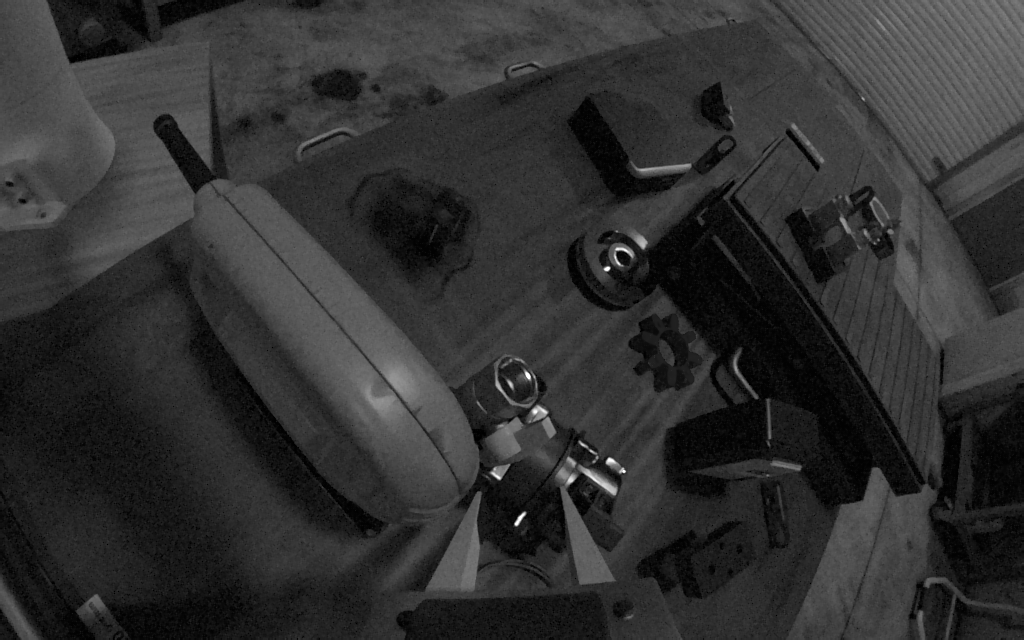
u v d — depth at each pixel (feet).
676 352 1.514
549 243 1.492
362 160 1.345
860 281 1.443
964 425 5.461
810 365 1.442
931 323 7.120
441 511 0.588
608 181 1.705
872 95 11.004
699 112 2.258
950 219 11.188
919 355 1.486
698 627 1.188
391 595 0.416
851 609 3.748
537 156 1.627
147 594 0.745
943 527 5.049
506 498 0.949
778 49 3.517
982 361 5.629
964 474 4.836
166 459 0.868
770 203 1.341
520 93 1.735
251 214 0.588
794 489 1.533
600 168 1.718
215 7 3.515
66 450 0.772
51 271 1.140
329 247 1.205
